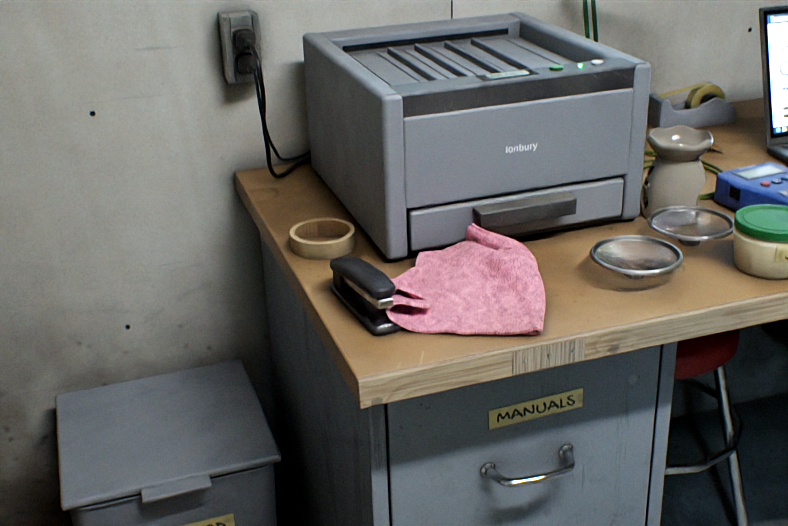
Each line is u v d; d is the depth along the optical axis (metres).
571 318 1.168
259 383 1.865
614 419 1.302
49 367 1.717
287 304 1.568
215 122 1.643
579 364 1.247
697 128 1.804
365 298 1.214
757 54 1.937
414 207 1.293
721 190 1.455
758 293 1.210
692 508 1.985
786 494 2.016
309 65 1.550
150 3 1.537
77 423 1.621
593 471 1.327
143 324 1.742
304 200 1.542
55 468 1.796
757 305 1.200
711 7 1.863
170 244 1.700
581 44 1.443
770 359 2.275
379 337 1.141
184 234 1.702
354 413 1.238
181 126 1.627
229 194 1.700
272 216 1.487
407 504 1.245
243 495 1.539
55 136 1.569
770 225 1.233
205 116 1.634
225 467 1.501
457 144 1.276
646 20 1.829
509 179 1.321
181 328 1.769
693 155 1.371
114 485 1.469
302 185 1.603
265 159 1.696
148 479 1.479
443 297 1.184
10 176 1.571
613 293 1.223
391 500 1.235
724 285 1.233
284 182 1.619
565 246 1.354
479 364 1.101
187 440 1.567
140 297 1.721
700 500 2.006
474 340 1.128
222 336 1.801
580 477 1.323
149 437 1.578
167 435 1.581
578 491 1.332
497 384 1.217
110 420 1.625
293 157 1.625
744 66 1.939
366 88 1.276
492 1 1.717
